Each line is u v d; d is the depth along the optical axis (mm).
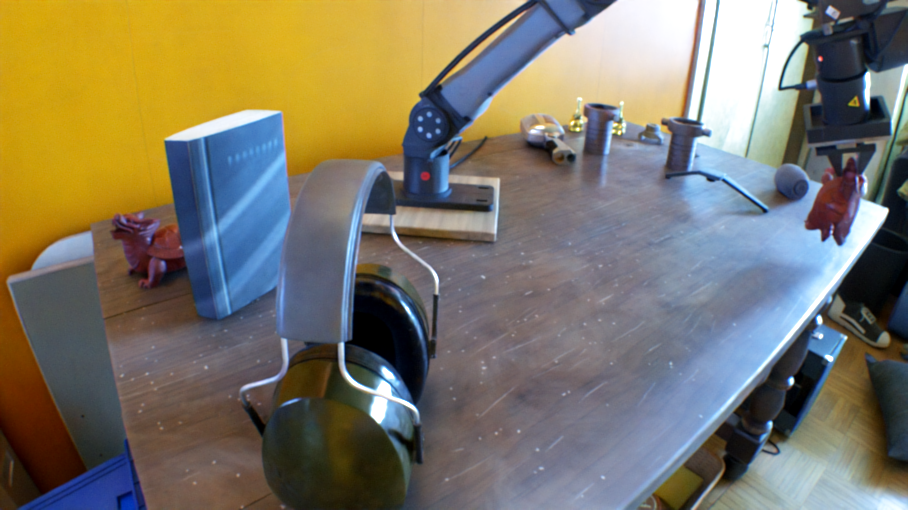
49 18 604
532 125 981
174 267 522
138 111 741
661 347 450
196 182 400
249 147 437
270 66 835
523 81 1154
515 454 341
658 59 1388
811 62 2228
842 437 1261
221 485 302
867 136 476
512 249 613
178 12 713
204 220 418
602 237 651
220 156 411
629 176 876
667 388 401
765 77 1750
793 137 2423
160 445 324
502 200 749
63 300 731
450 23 990
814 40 454
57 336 738
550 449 345
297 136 917
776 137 2000
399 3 914
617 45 1273
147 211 682
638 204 760
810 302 521
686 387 401
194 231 420
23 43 596
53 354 740
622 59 1305
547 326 477
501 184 809
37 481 856
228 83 807
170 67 742
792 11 1697
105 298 482
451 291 526
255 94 841
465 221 649
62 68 645
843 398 1408
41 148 671
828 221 602
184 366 402
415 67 991
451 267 570
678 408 380
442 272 559
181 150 386
